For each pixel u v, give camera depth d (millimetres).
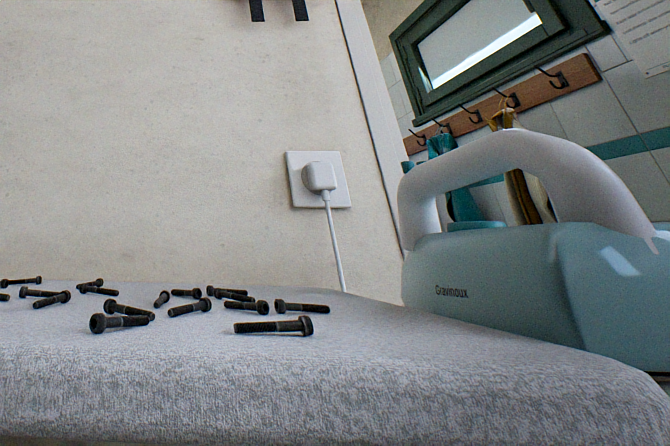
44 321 215
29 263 547
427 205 380
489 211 1633
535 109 1422
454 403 140
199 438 141
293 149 602
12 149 628
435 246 325
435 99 1950
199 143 615
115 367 152
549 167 241
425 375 146
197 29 717
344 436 138
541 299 208
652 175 1080
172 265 536
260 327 191
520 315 221
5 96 674
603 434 134
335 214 555
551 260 208
